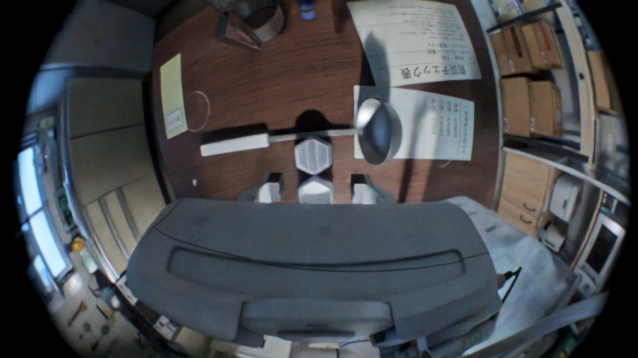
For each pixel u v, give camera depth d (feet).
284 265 0.219
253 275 0.201
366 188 0.423
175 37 0.587
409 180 0.828
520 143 2.780
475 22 0.511
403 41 0.617
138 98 2.327
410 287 0.191
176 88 0.692
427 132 0.749
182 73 0.671
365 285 0.198
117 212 1.800
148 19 1.595
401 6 0.549
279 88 0.716
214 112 0.747
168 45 0.599
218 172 0.843
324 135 0.762
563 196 1.145
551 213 1.640
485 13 1.790
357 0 0.560
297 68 0.686
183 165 0.836
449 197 0.851
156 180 3.046
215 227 0.250
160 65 0.638
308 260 0.220
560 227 1.503
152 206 2.820
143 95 2.522
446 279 0.192
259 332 0.189
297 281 0.201
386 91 0.703
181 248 0.210
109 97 1.459
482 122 0.711
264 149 0.802
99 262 1.092
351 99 0.725
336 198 0.866
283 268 0.215
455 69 0.634
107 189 1.607
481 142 0.746
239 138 0.750
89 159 1.157
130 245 1.958
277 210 0.294
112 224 1.575
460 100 0.685
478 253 0.210
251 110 0.747
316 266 0.221
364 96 0.715
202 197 0.893
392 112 0.536
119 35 0.995
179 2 1.890
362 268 0.220
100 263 1.111
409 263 0.223
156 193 3.004
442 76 0.654
